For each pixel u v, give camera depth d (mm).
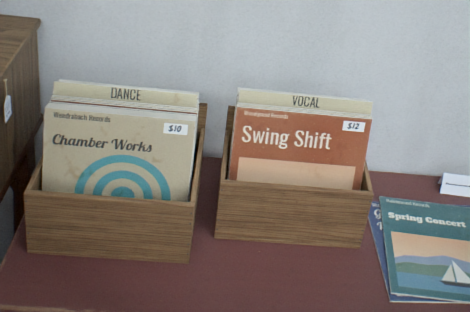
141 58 1649
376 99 1737
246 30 1624
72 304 1316
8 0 1560
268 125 1484
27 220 1368
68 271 1385
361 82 1710
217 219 1494
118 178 1410
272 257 1498
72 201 1349
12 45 1422
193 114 1419
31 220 1369
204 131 1604
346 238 1540
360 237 1540
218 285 1407
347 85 1712
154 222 1385
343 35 1642
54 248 1409
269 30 1627
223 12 1598
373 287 1461
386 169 1850
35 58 1574
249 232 1518
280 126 1487
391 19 1626
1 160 1406
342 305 1406
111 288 1362
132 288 1370
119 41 1624
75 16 1587
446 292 1466
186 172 1418
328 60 1674
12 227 1894
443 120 1778
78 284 1360
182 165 1413
